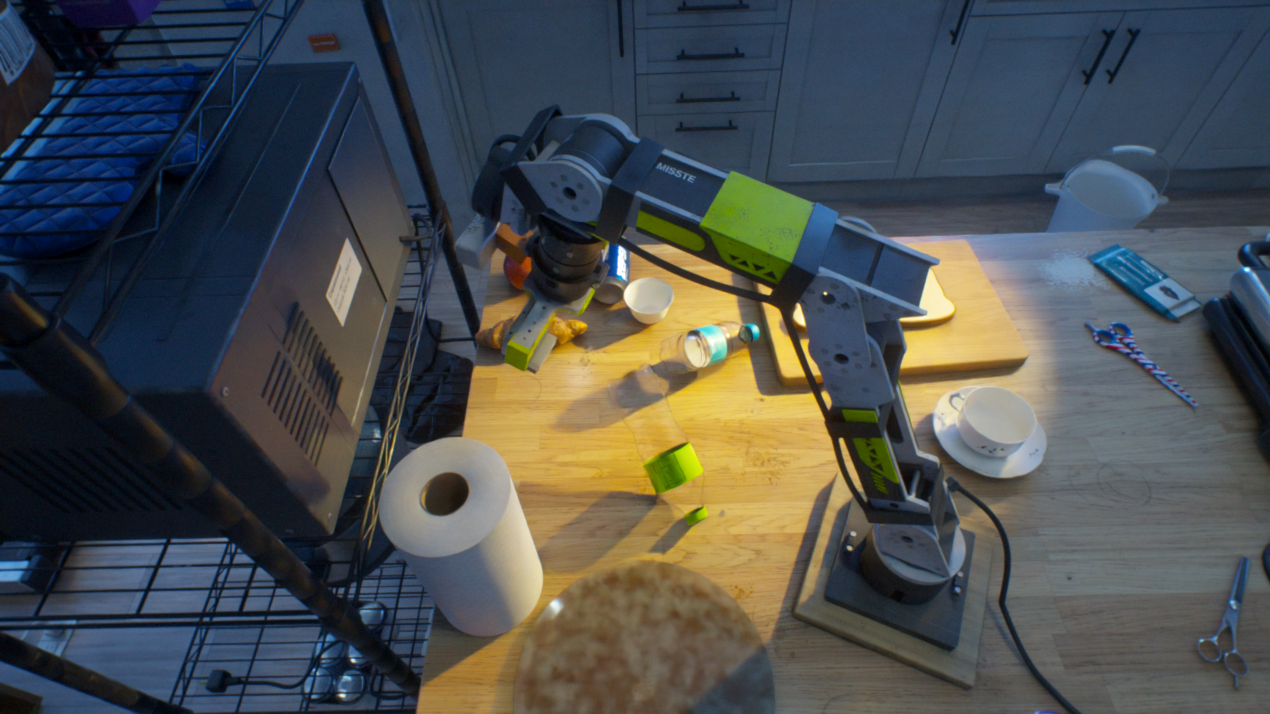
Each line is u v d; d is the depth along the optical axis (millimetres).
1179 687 746
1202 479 896
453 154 2194
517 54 2117
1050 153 2404
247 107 776
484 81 2185
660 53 2119
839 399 593
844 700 749
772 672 769
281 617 1731
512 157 555
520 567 734
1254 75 2186
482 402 1008
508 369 1044
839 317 517
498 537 655
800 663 774
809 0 1993
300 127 748
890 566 737
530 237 664
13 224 619
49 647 1697
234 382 569
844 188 2593
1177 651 769
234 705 1608
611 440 961
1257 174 2562
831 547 836
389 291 919
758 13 2020
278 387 637
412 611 1730
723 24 2044
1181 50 2129
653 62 2134
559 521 889
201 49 1918
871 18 2043
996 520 738
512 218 591
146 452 441
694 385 1014
